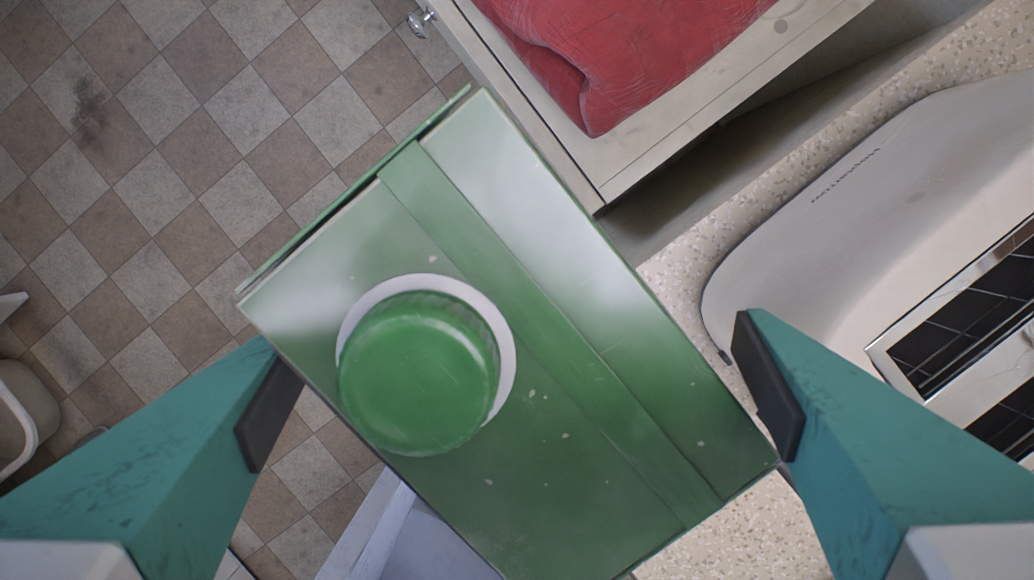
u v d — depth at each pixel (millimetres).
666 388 109
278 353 107
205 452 87
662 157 576
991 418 315
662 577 503
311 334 105
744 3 501
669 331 107
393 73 1329
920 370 295
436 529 1143
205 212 1393
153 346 1448
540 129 579
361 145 1356
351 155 1360
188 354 1447
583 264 104
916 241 271
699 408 110
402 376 94
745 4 502
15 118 1377
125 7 1329
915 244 270
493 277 103
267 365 108
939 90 423
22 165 1393
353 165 1363
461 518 115
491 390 95
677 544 498
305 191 1376
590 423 111
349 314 104
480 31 565
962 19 443
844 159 424
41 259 1426
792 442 96
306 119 1352
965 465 78
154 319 1437
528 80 570
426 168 98
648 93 525
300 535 1508
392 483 1037
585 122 548
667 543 118
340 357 94
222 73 1343
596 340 107
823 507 88
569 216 102
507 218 102
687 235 460
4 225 1417
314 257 102
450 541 1145
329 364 107
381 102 1340
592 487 114
